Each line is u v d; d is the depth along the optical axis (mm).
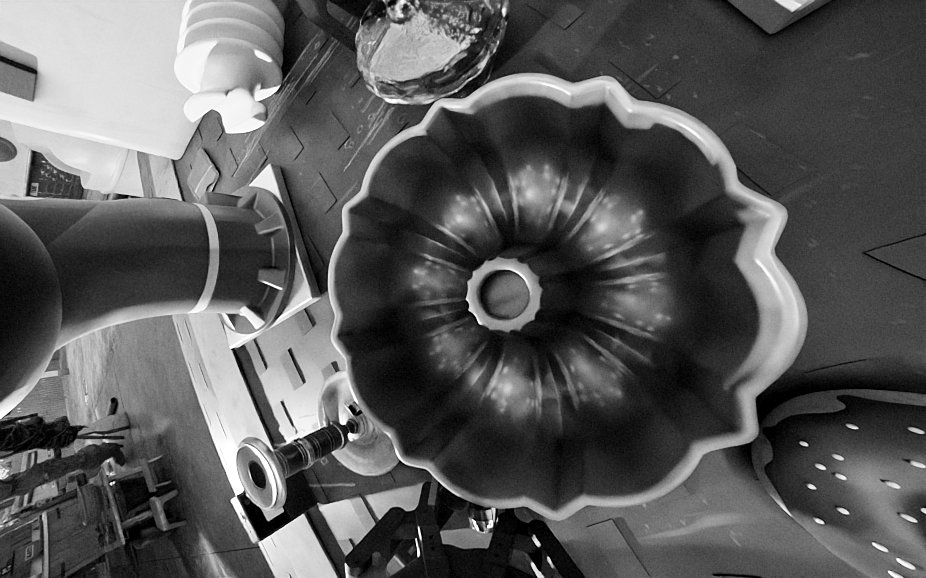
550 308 178
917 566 126
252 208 427
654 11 200
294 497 382
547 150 231
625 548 205
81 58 390
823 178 156
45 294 116
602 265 221
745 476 171
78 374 5207
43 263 119
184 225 323
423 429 236
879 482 128
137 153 960
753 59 171
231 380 501
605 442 186
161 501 2290
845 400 138
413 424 232
